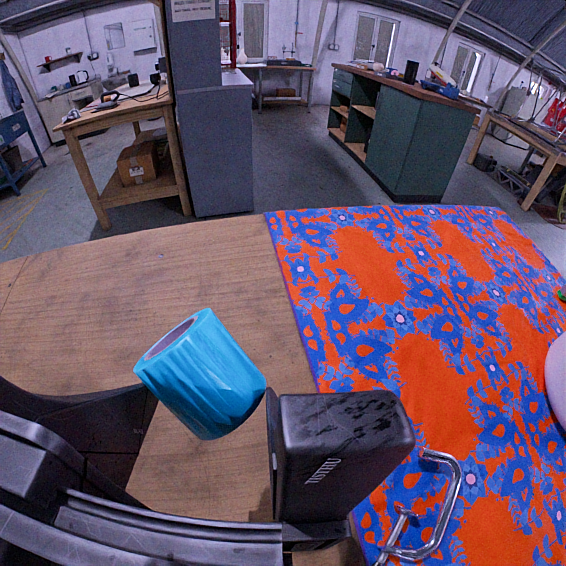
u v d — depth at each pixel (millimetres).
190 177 1556
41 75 2531
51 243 1645
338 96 2708
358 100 2311
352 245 403
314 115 3762
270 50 3382
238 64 3354
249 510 183
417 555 142
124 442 99
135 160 1526
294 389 260
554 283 380
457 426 229
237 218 436
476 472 194
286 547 77
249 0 2685
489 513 164
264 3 2766
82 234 1710
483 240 444
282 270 363
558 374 216
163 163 1870
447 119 1519
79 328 287
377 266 377
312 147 2777
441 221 470
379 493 192
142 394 121
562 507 148
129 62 2961
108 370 257
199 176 1567
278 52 3431
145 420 122
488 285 364
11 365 238
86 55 2615
